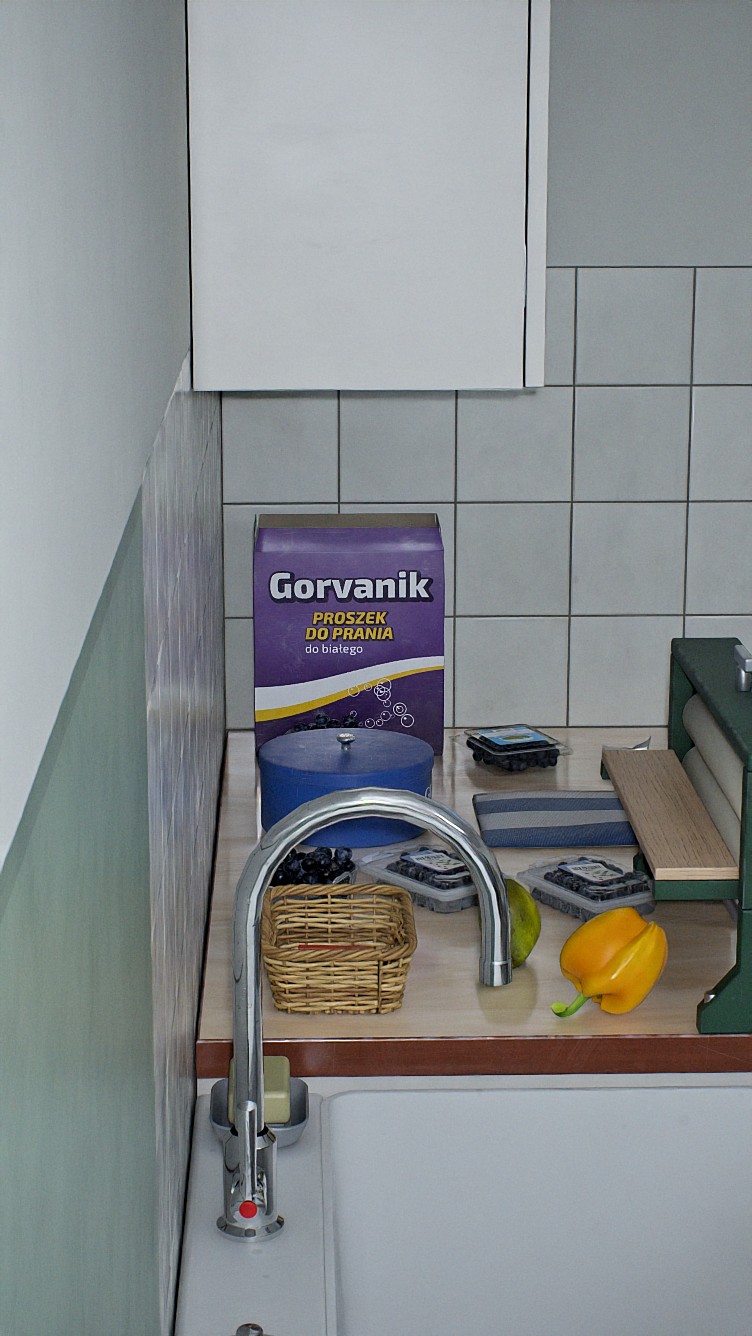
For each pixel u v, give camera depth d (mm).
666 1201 2247
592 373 3181
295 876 2533
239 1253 1920
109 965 1243
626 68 3093
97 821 1174
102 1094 1193
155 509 1683
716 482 3219
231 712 3273
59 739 989
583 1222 2248
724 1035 2249
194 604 2323
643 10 3077
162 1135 1721
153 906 1629
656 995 2342
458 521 3221
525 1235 2249
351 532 3084
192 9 2192
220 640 3128
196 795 2338
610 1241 2252
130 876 1403
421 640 3117
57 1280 966
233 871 2703
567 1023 2274
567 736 3246
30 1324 868
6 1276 798
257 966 1903
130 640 1417
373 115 2218
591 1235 2250
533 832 2800
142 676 1525
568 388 3185
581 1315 2264
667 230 3141
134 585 1455
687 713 2584
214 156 2223
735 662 2520
